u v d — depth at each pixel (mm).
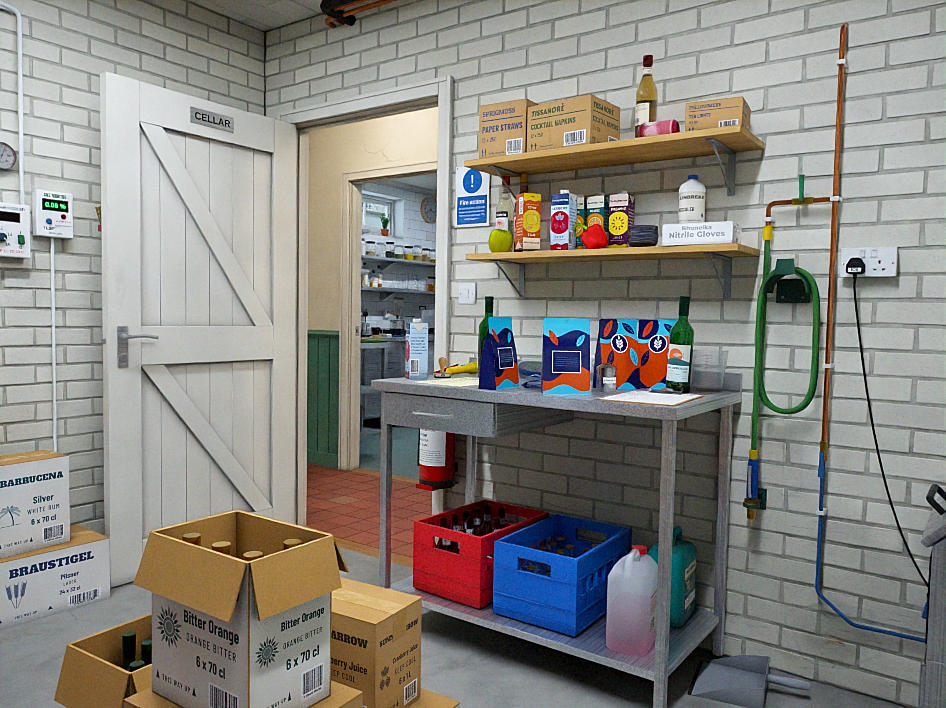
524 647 2513
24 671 2283
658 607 2006
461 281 3074
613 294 2670
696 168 2479
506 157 2596
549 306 2827
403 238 8102
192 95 3424
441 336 3110
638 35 2583
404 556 3428
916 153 2108
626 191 2561
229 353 3358
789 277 2323
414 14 3165
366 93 3305
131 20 3174
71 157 2998
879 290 2174
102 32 3076
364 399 6790
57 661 2351
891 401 2170
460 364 3086
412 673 1576
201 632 1251
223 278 3338
